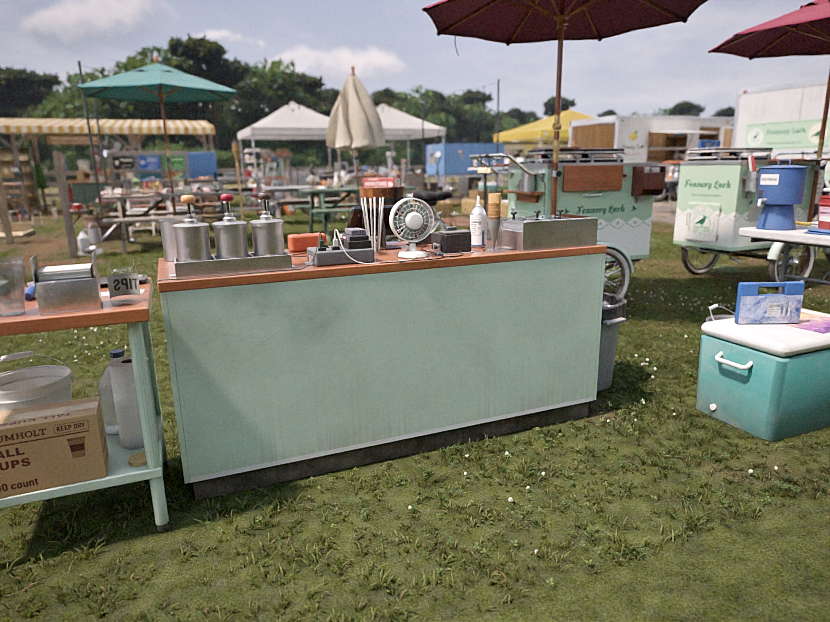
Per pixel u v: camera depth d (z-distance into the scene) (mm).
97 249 8462
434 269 2117
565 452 2271
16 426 1586
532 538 1751
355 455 2181
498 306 2260
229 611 1482
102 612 1477
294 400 2020
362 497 1985
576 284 2383
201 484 1976
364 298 2036
